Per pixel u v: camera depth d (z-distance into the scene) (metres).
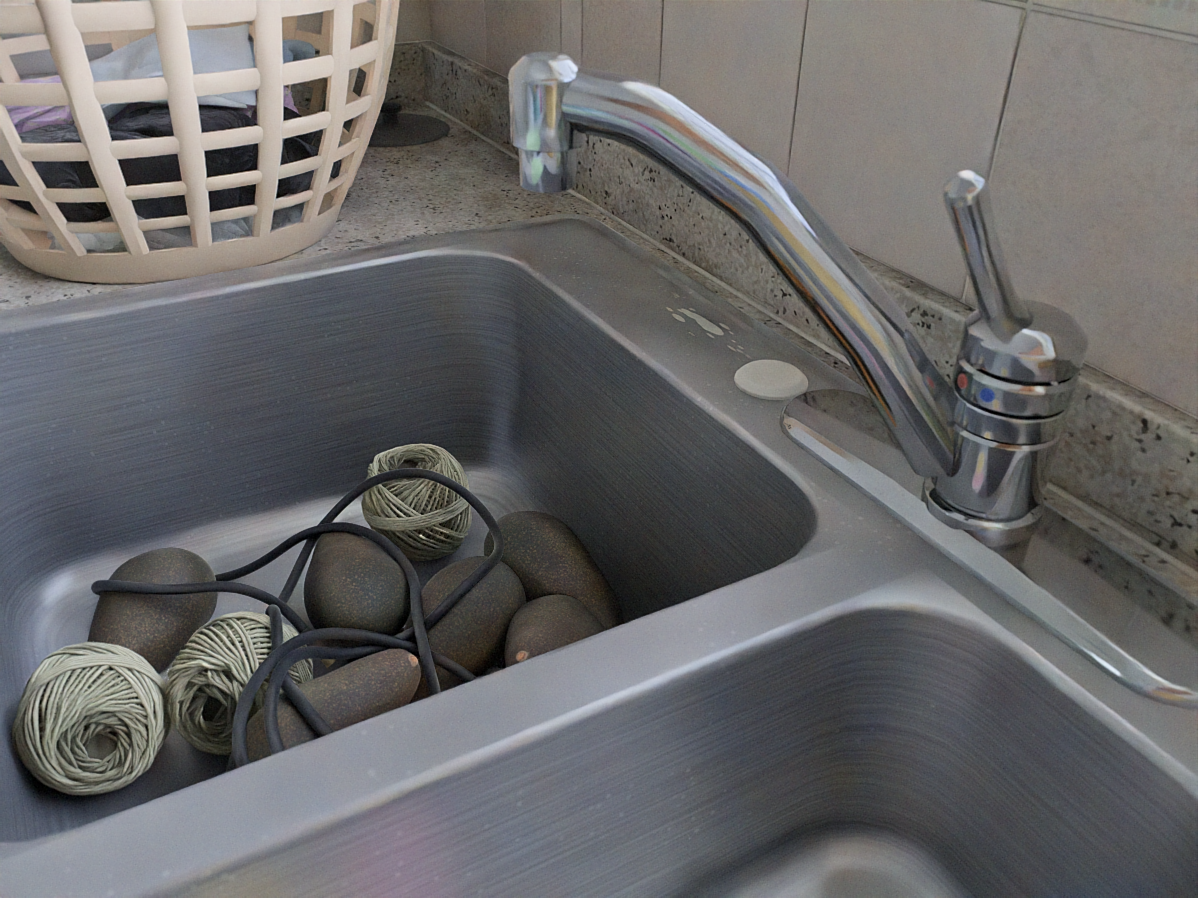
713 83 0.690
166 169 0.673
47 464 0.684
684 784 0.429
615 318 0.664
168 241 0.705
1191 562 0.456
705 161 0.409
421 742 0.367
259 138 0.643
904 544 0.469
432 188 0.879
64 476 0.693
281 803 0.344
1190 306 0.441
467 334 0.790
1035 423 0.426
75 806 0.569
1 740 0.535
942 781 0.467
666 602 0.655
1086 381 0.481
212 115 0.740
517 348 0.773
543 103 0.408
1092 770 0.394
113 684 0.555
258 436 0.749
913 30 0.532
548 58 0.408
